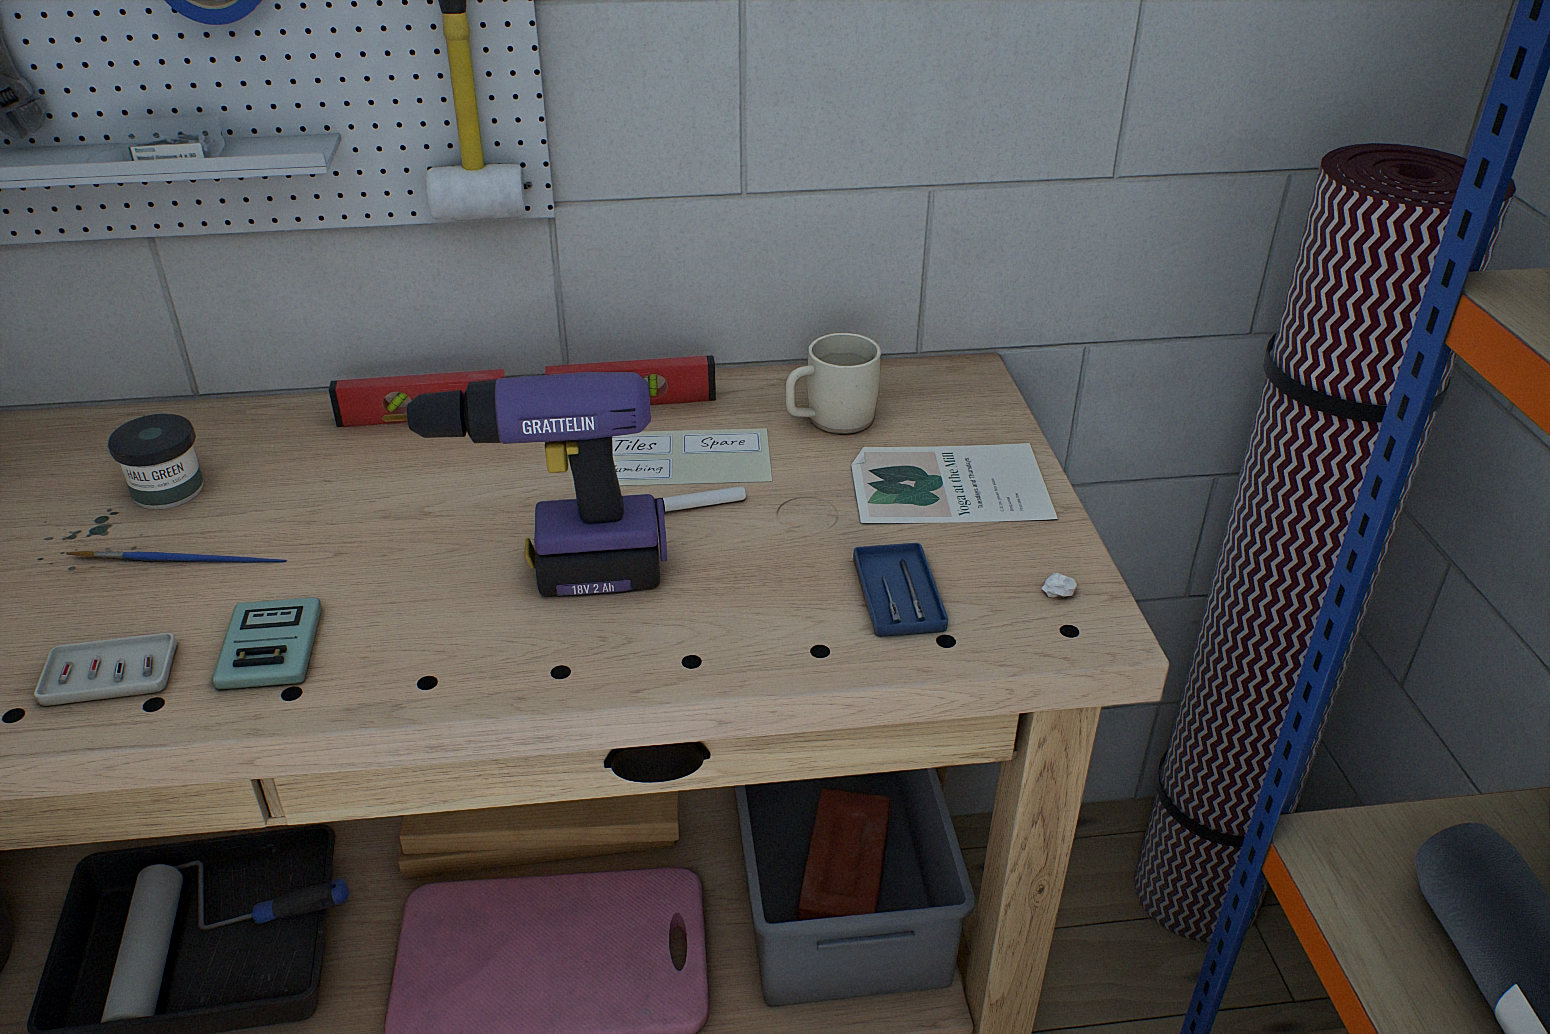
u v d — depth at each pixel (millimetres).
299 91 1365
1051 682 1193
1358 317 1393
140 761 1115
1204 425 1792
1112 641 1222
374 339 1567
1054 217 1581
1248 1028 1885
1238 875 1353
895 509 1392
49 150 1354
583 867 1817
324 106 1377
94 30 1305
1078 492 1834
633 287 1568
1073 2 1432
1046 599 1272
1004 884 1435
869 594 1257
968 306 1639
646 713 1154
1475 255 956
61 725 1130
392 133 1402
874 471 1451
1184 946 1999
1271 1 1457
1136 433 1786
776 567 1312
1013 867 1417
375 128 1397
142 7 1298
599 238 1527
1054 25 1444
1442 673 1720
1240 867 1348
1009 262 1610
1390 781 1859
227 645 1191
